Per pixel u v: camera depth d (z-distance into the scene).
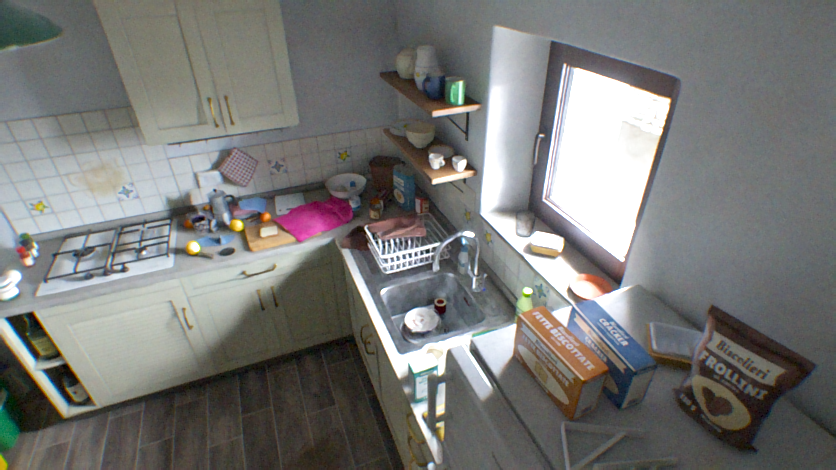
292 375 2.765
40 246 2.373
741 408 0.766
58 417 2.536
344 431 2.447
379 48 2.584
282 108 2.264
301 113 2.610
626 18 1.099
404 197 2.580
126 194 2.468
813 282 0.834
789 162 0.831
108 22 1.822
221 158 2.561
